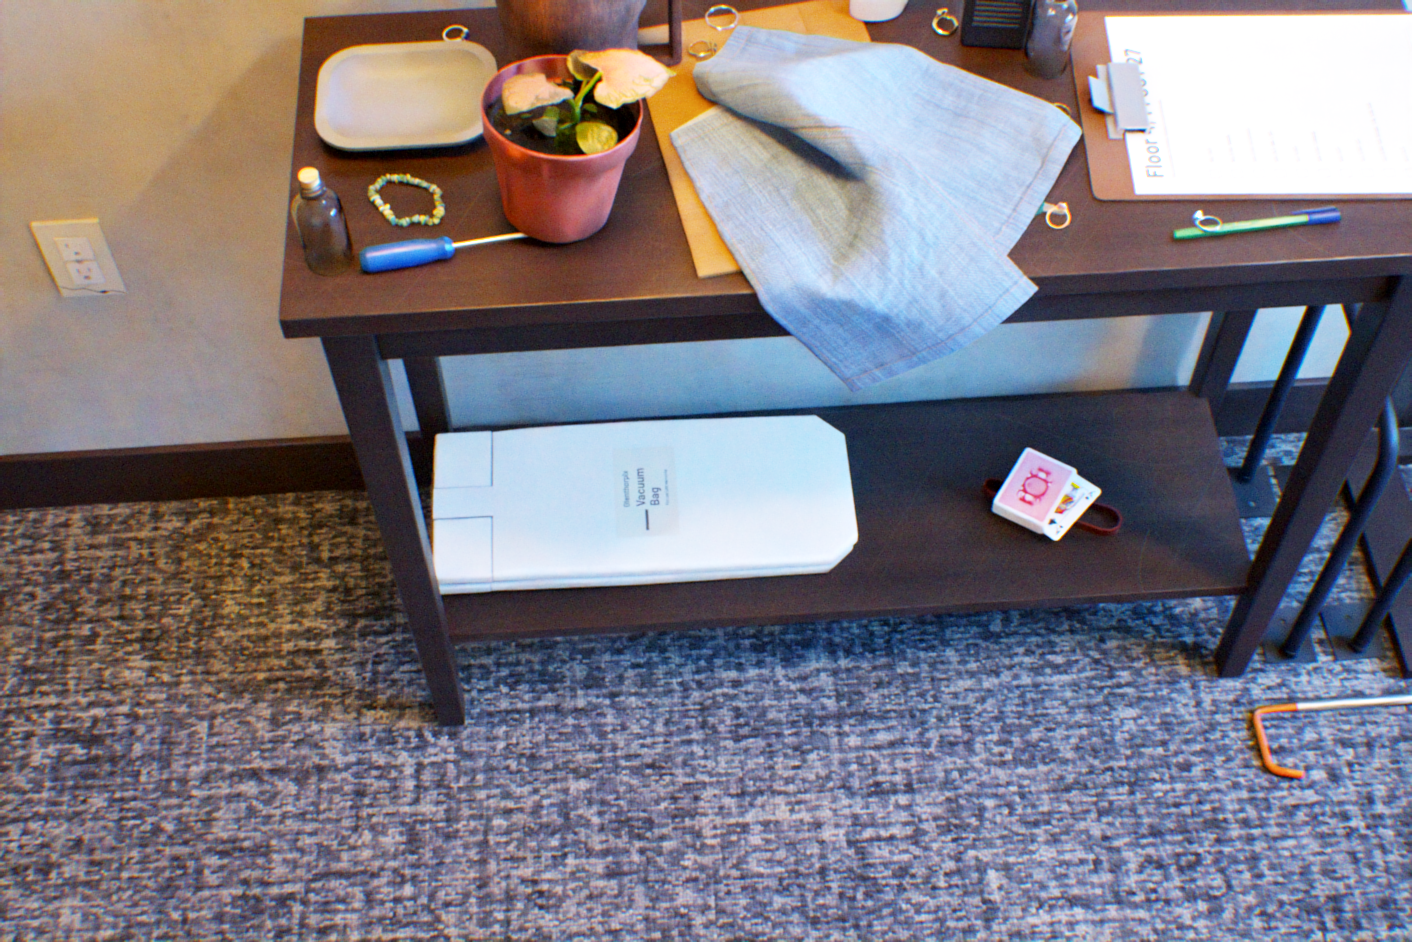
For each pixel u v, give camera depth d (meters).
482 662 2.178
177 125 1.807
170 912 2.007
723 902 2.005
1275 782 2.076
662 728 2.126
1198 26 1.647
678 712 2.137
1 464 2.230
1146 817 2.054
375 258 1.486
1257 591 1.986
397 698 2.153
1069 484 2.062
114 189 1.874
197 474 2.273
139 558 2.268
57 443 2.222
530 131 1.463
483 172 1.562
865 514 2.075
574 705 2.144
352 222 1.532
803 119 1.515
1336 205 1.527
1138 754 2.098
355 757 2.110
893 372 1.552
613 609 2.009
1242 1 1.670
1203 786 2.075
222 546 2.276
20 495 2.286
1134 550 2.043
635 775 2.092
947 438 2.133
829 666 2.169
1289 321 2.177
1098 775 2.084
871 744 2.110
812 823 2.056
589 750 2.111
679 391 2.215
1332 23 1.647
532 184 1.444
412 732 2.127
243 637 2.202
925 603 2.008
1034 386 2.252
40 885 2.027
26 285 1.986
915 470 2.108
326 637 2.201
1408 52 1.624
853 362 1.547
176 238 1.940
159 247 1.949
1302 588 2.220
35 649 2.197
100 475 2.262
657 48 1.620
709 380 2.201
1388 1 1.668
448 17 1.673
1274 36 1.638
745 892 2.011
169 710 2.148
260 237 1.947
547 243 1.516
